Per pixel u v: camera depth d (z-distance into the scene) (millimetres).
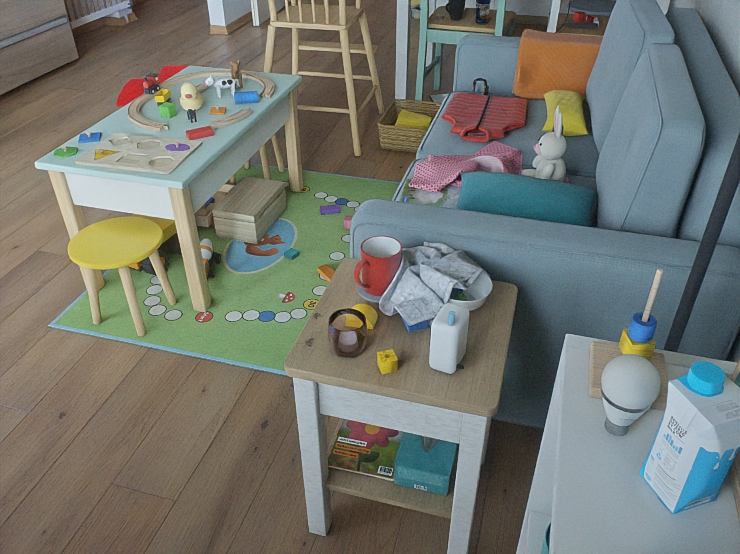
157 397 1780
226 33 4665
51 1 3864
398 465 1307
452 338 1056
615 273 1291
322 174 2855
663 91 1383
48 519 1474
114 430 1686
